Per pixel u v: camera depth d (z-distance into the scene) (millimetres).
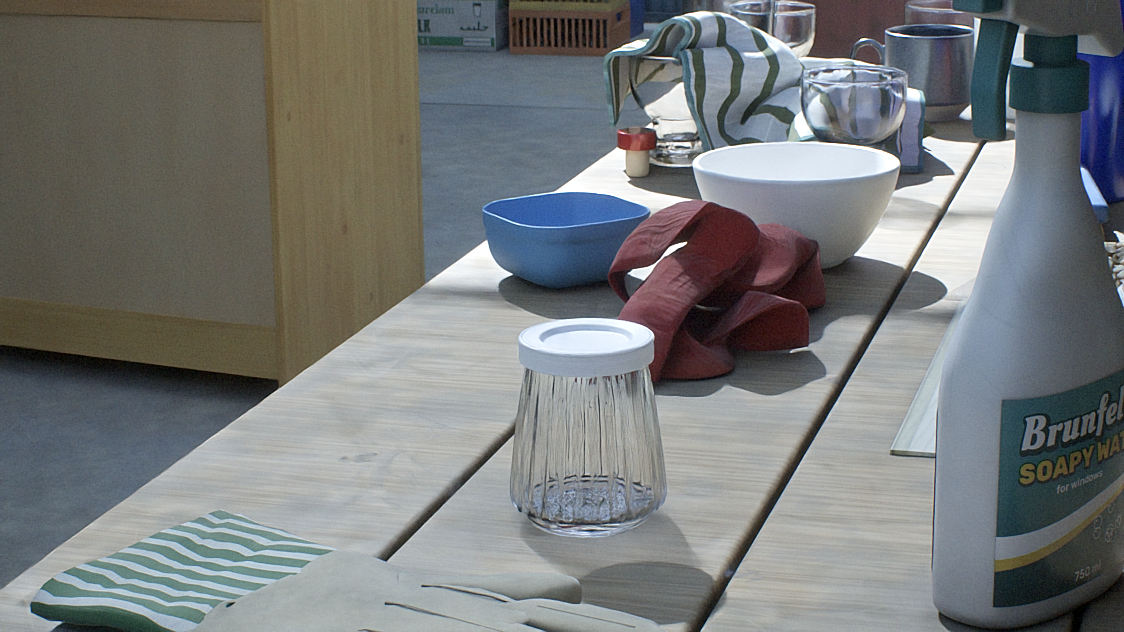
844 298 1445
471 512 1071
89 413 4285
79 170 4364
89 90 4311
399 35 4556
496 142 6908
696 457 1144
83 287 4426
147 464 3987
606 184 1802
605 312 1421
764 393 1248
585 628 846
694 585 976
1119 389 927
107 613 878
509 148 6810
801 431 1181
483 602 871
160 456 4030
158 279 4344
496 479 1116
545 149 6784
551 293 1469
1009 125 2030
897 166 1506
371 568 910
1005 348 891
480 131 7093
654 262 1351
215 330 4307
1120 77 1681
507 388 1266
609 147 6799
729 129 1859
